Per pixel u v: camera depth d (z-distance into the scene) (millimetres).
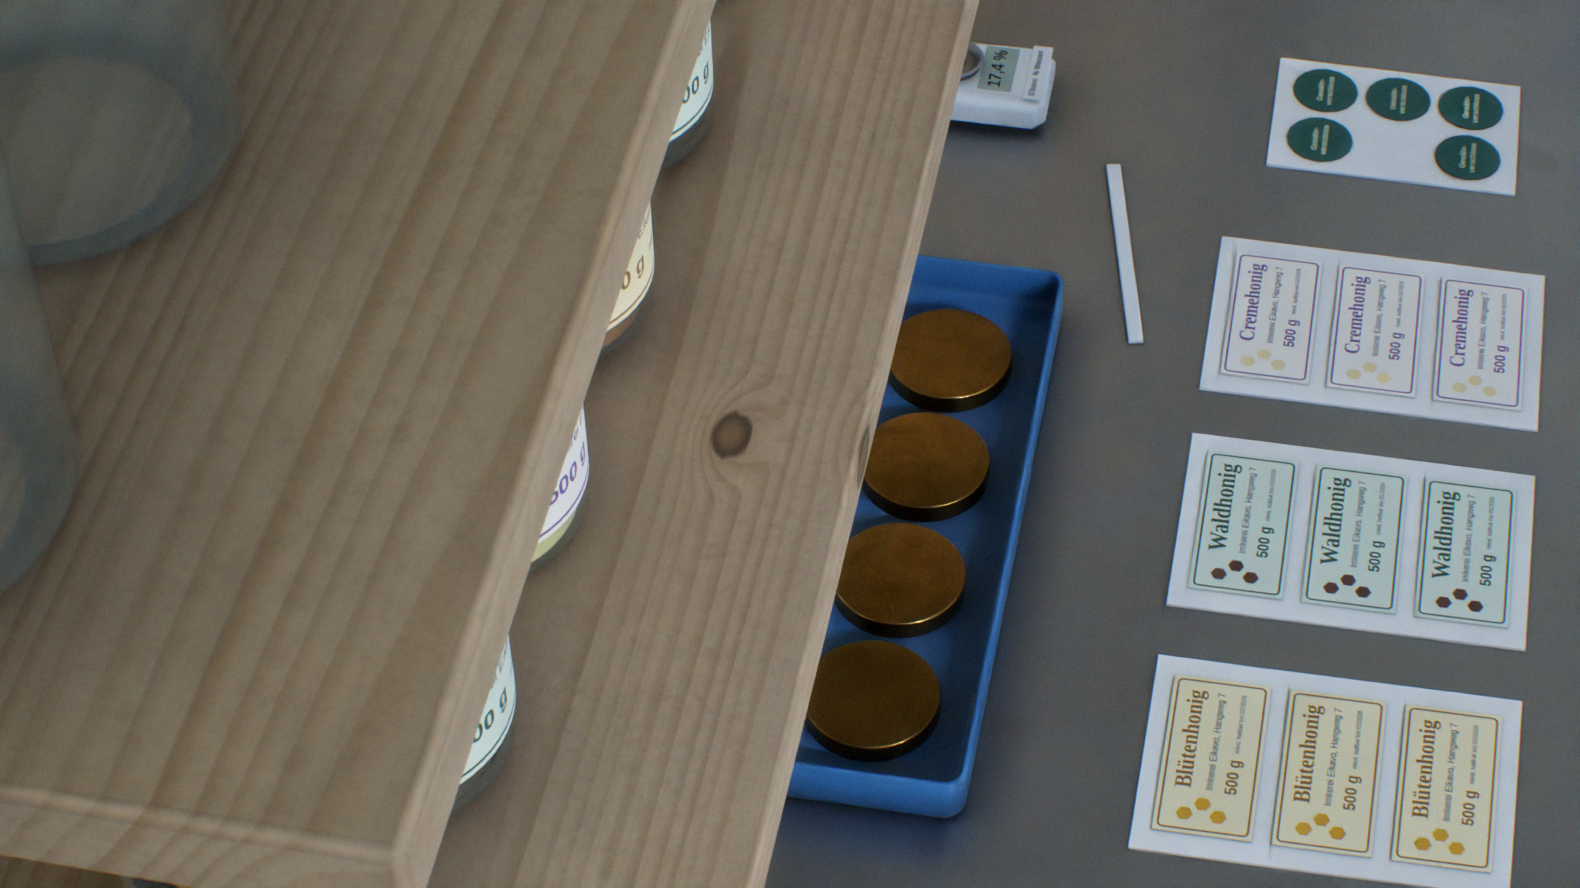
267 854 553
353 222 652
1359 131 1981
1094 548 1758
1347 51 2035
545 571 1039
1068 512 1776
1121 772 1656
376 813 552
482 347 628
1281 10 2063
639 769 985
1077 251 1915
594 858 963
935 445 1788
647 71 682
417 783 558
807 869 1618
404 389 620
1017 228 1929
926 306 1879
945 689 1688
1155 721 1675
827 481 1063
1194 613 1726
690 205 1154
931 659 1702
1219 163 1965
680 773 984
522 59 686
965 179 1959
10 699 570
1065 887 1608
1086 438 1813
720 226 1146
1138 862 1617
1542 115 1992
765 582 1034
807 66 1204
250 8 699
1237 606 1727
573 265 643
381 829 550
